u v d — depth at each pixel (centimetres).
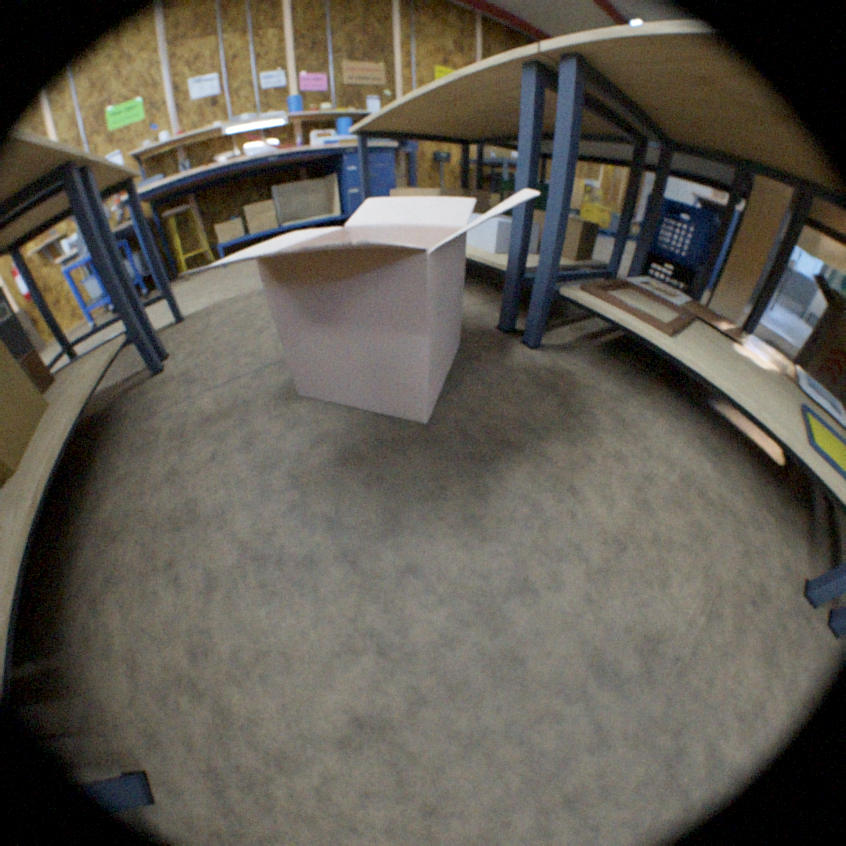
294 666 25.3
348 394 55.4
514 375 64.6
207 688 21.4
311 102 169.9
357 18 112.0
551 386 61.5
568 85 26.9
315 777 15.6
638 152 54.5
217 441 52.0
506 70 33.8
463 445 50.0
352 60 149.1
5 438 20.8
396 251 32.6
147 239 76.8
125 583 29.1
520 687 23.1
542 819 10.7
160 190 122.8
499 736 19.2
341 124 169.3
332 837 10.2
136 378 74.4
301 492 43.7
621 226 76.8
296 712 21.2
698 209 63.5
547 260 55.9
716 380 35.0
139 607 27.0
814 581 16.8
